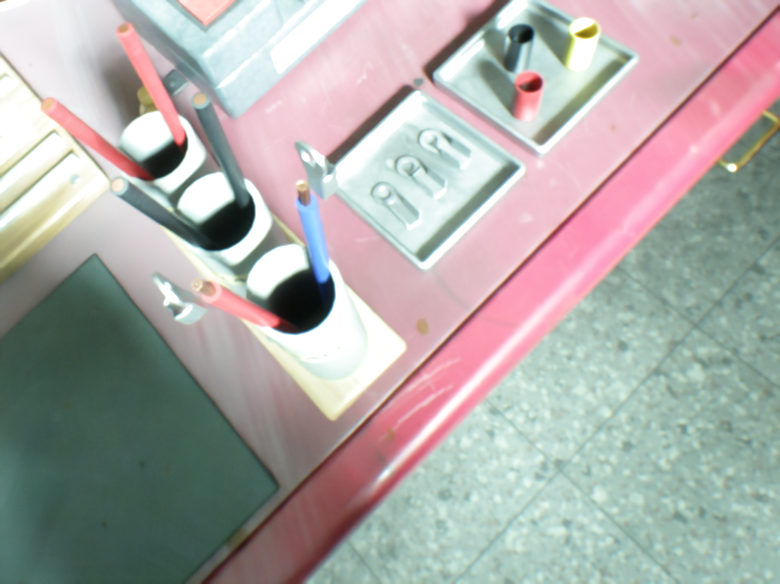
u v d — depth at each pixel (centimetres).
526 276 34.5
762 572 89.8
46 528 35.1
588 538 96.3
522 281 34.5
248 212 29.9
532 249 35.1
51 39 50.9
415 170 38.1
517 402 106.1
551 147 36.4
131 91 46.7
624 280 109.7
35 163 44.0
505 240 35.6
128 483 35.0
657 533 94.5
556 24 40.0
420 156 38.6
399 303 35.6
